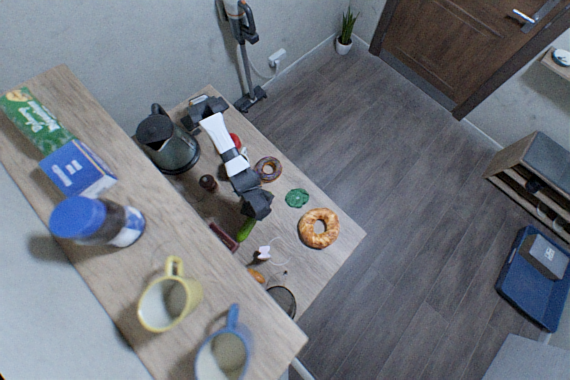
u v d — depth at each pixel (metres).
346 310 1.701
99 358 0.420
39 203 0.576
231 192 1.072
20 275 0.416
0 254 0.414
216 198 1.056
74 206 0.436
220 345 0.507
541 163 1.820
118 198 0.600
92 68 1.123
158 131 0.911
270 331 0.530
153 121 0.925
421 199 2.076
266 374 0.501
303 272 0.982
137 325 0.509
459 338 1.709
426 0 1.931
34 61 0.956
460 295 1.818
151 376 0.482
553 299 1.842
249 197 0.840
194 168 1.095
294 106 2.290
